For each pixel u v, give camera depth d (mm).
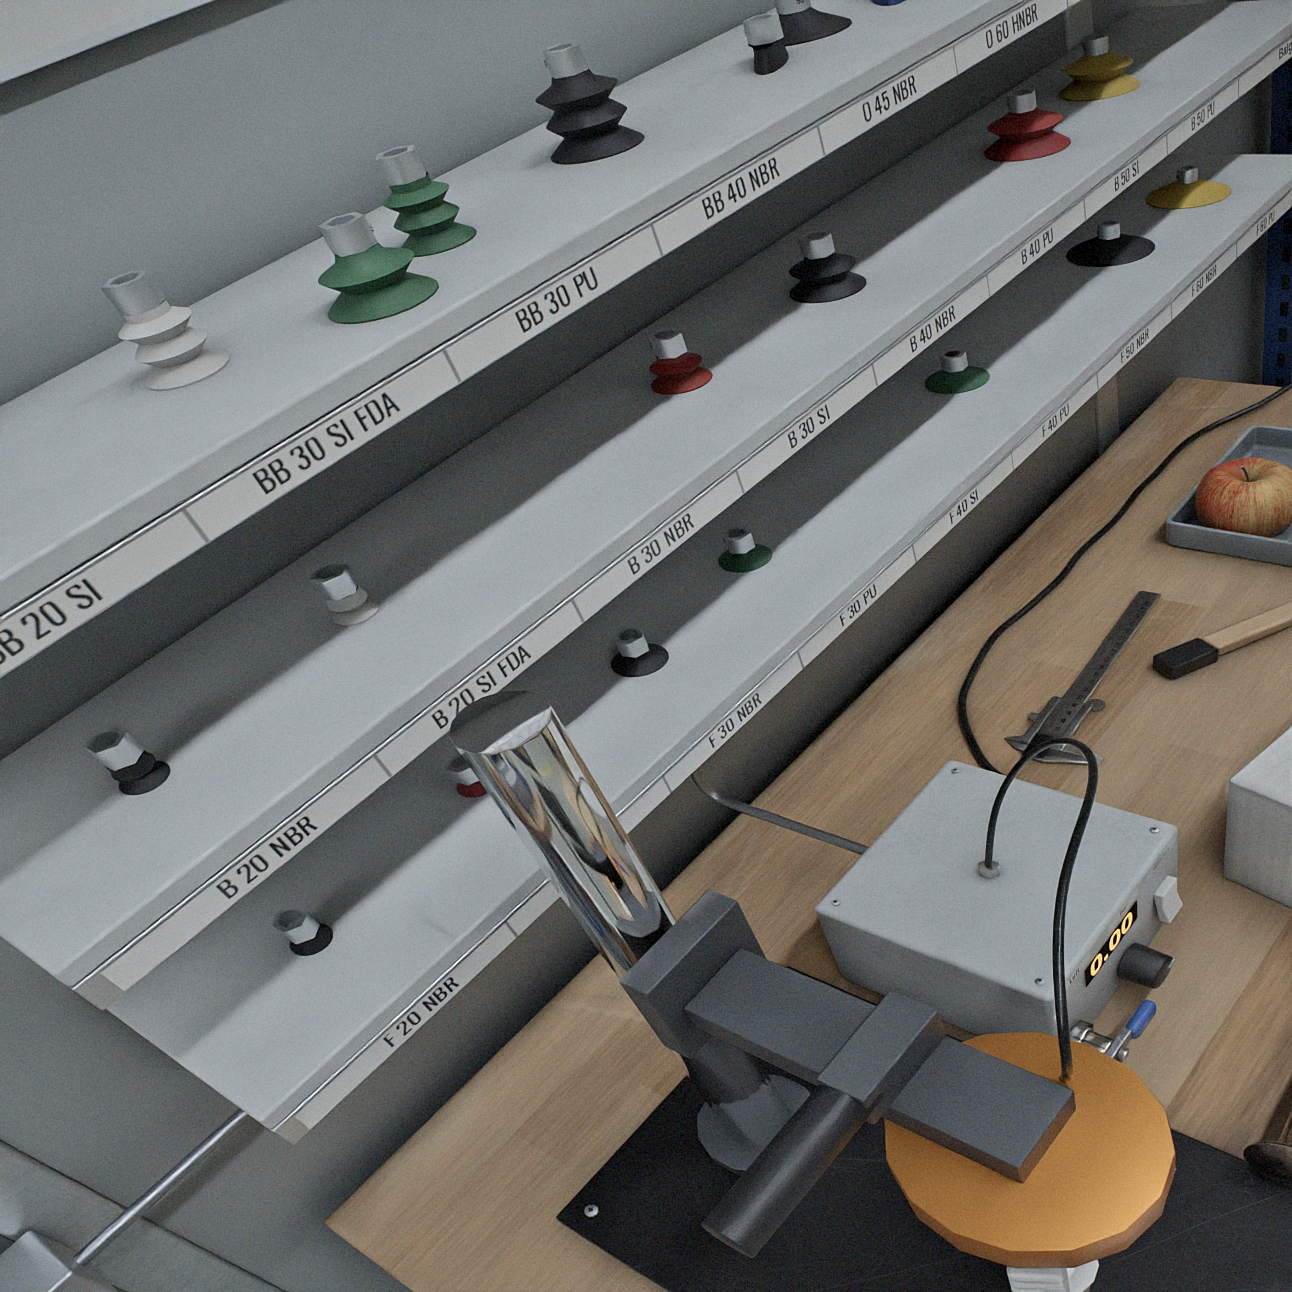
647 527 546
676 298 716
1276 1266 591
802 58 583
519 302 452
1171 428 1186
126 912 422
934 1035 476
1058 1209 442
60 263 467
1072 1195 444
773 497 771
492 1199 730
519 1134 760
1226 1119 665
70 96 448
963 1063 476
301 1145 733
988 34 603
